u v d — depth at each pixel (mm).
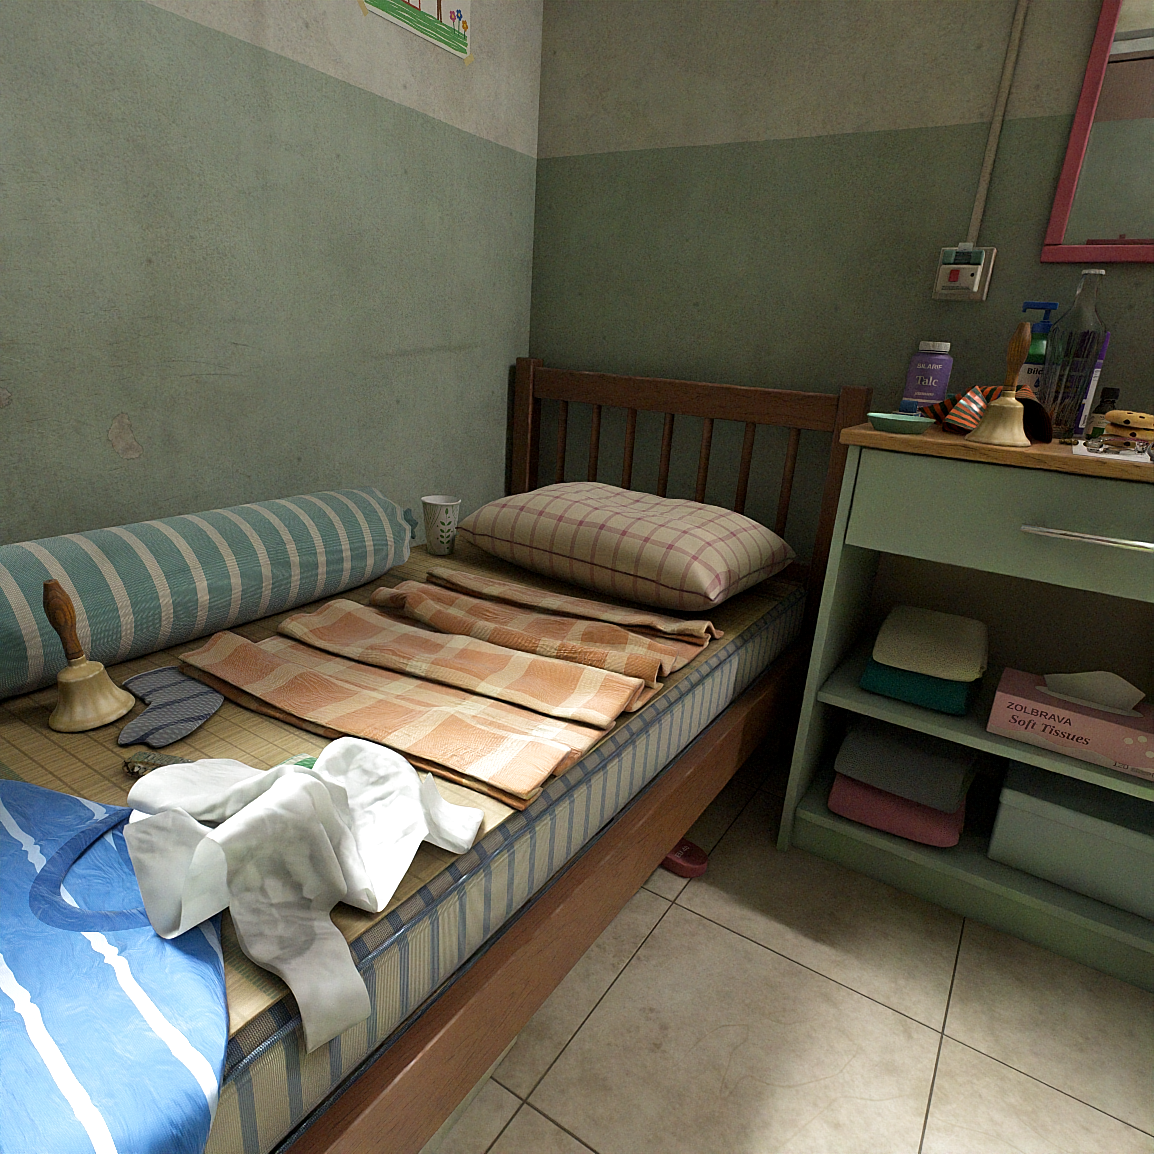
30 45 888
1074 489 953
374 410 1461
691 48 1456
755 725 1243
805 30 1342
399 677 949
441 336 1569
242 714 845
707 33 1434
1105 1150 848
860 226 1368
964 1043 970
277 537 1073
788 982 1045
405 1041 596
